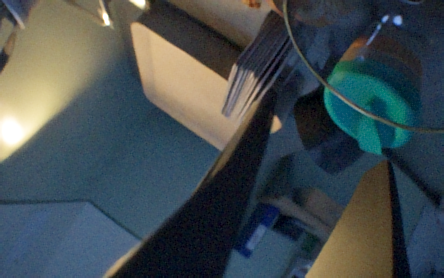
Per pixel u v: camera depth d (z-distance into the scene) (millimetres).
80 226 1442
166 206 1554
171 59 579
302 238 1647
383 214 73
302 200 1325
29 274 1081
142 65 673
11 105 456
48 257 1282
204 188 52
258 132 64
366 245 74
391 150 1876
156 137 1618
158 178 1576
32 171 690
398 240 65
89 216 1464
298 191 1445
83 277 1381
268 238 1614
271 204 1411
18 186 645
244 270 1553
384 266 63
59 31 470
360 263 72
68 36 510
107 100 939
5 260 743
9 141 510
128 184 1540
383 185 79
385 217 72
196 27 494
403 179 1863
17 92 454
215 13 421
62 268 1366
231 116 431
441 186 1749
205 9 425
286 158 1720
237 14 394
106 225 1473
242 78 309
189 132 1656
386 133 224
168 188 1575
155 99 902
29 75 463
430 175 1755
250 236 1368
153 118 1636
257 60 293
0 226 625
